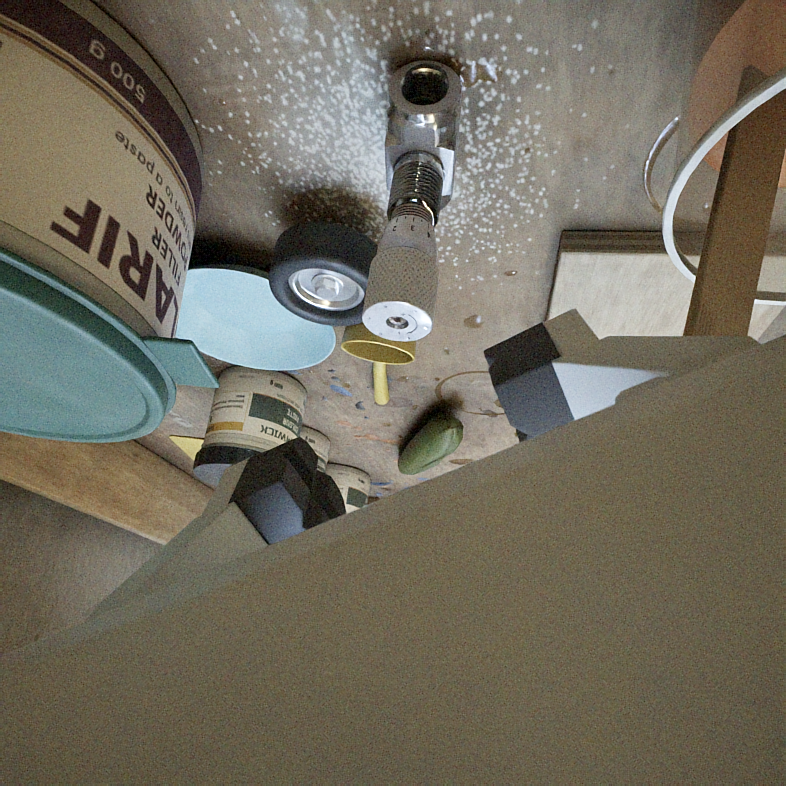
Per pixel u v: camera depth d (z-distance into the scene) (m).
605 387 0.073
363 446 0.649
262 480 0.095
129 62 0.238
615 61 0.228
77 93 0.219
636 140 0.259
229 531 0.092
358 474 0.719
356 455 0.679
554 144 0.266
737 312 0.156
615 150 0.265
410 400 0.528
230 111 0.271
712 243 0.154
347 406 0.557
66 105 0.215
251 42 0.239
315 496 0.104
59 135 0.211
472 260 0.345
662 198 0.286
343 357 0.471
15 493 0.626
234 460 0.472
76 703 0.050
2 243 0.192
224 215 0.336
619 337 0.075
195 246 0.365
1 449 0.552
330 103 0.261
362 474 0.724
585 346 0.078
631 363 0.067
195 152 0.280
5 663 0.064
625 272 0.316
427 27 0.225
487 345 0.428
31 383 0.262
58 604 0.689
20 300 0.193
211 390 0.561
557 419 0.084
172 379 0.259
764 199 0.163
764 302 0.192
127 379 0.245
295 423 0.513
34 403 0.284
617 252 0.305
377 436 0.617
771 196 0.164
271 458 0.100
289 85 0.255
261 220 0.336
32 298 0.194
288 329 0.433
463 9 0.218
